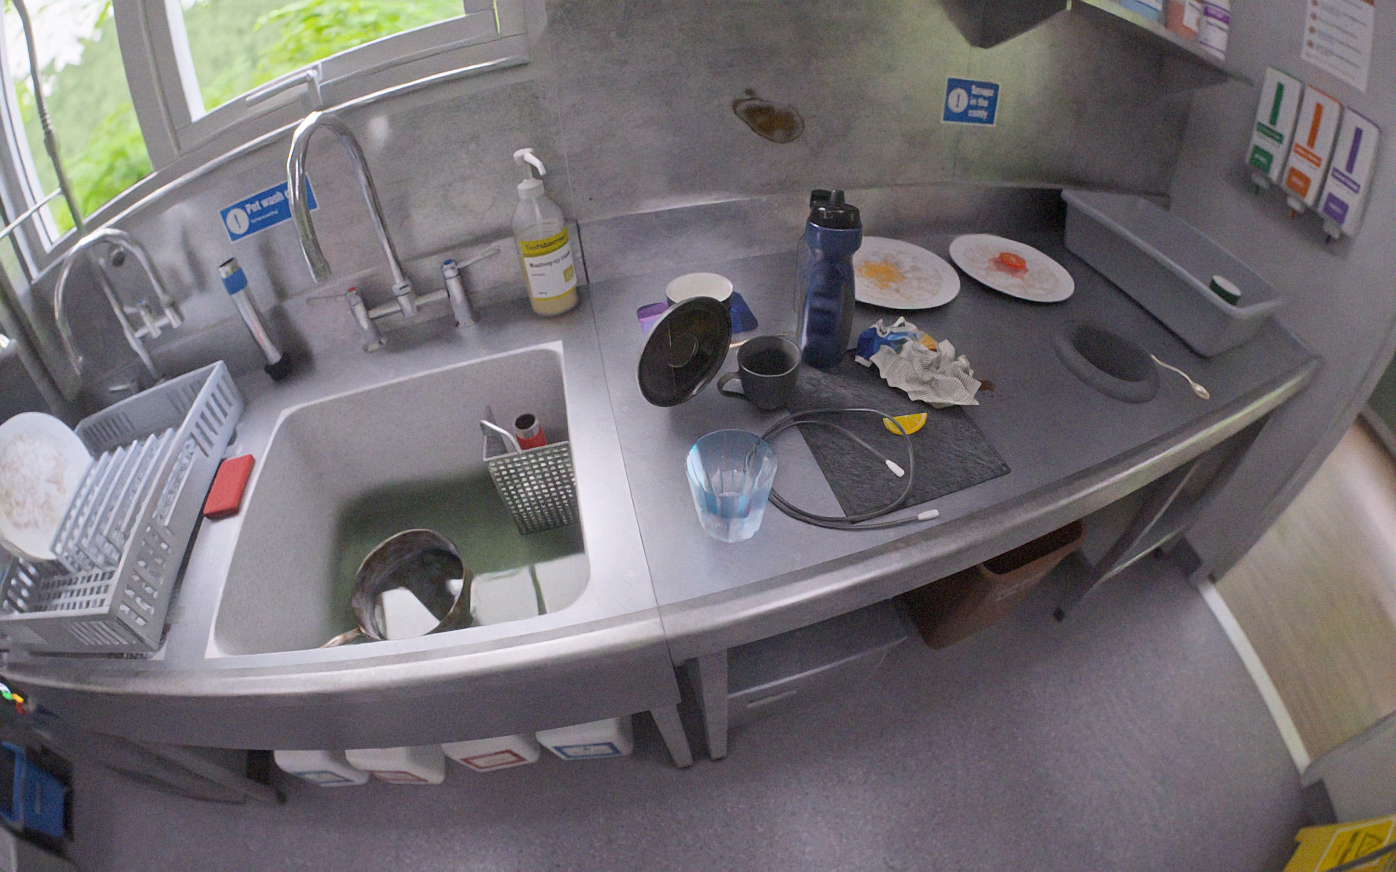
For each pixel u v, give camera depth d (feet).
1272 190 2.521
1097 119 3.048
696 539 1.780
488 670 1.415
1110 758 3.180
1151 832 2.559
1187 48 1.845
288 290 2.531
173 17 1.317
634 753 3.748
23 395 1.660
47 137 1.014
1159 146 3.309
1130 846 2.541
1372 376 2.033
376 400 2.541
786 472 1.974
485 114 2.299
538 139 2.475
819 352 2.272
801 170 2.971
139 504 1.567
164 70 1.468
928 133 2.951
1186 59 2.455
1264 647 3.412
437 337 2.757
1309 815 1.808
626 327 2.702
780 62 2.483
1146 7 1.787
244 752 2.995
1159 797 2.766
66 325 1.287
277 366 2.527
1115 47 2.608
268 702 1.302
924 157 3.068
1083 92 2.869
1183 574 4.319
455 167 2.437
